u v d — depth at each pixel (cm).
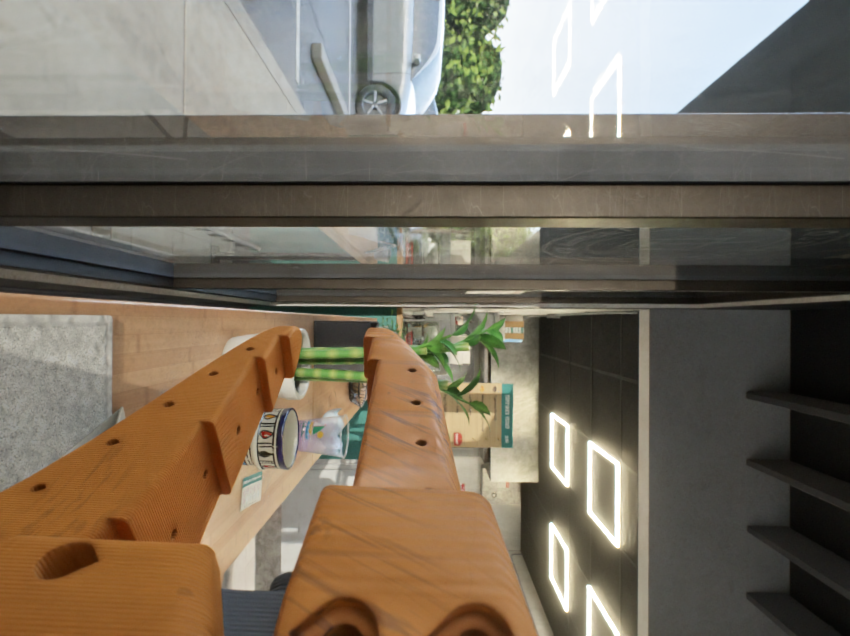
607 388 357.8
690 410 287.0
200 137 49.2
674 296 257.2
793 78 220.7
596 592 378.3
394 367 8.9
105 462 6.4
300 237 435.8
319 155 48.1
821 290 152.6
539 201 48.3
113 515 5.5
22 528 5.1
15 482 33.7
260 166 48.2
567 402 461.3
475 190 48.5
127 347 46.8
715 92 281.4
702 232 293.9
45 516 5.4
